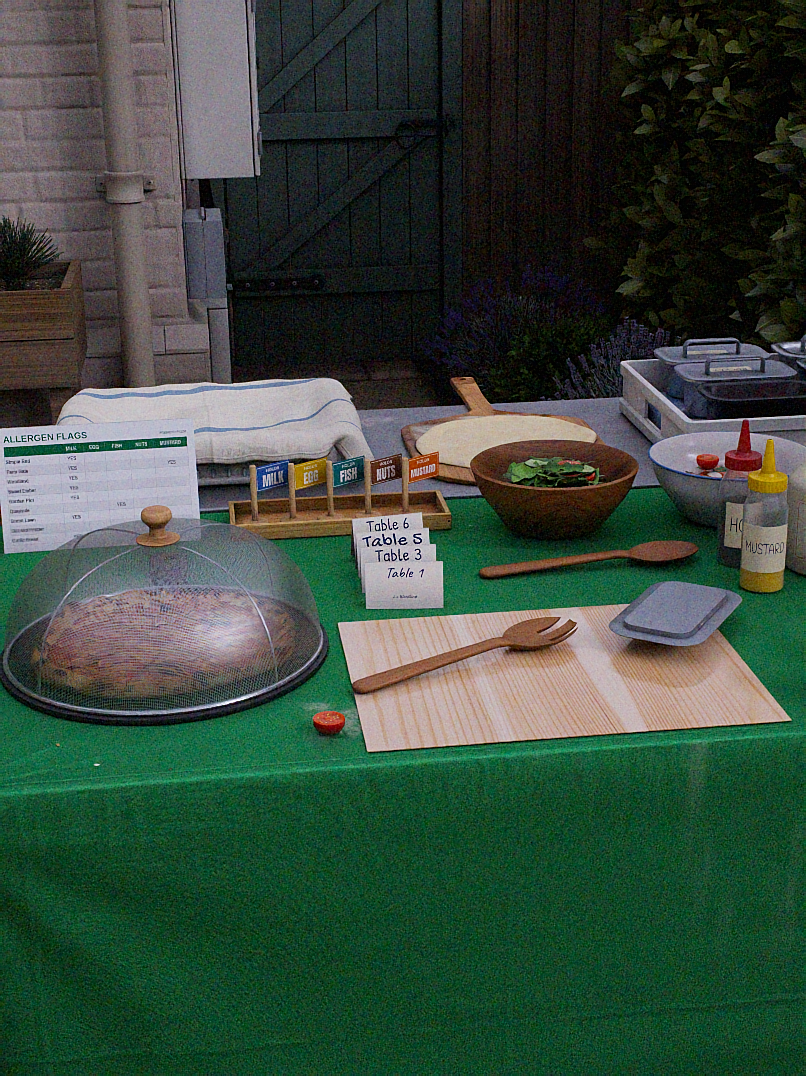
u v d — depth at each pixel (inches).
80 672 65.02
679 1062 64.79
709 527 82.02
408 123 220.80
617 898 61.73
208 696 63.19
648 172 201.95
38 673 64.13
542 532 79.89
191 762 58.58
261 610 63.43
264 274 226.78
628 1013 63.77
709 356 100.21
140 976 60.39
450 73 220.95
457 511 85.06
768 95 159.35
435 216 228.21
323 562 78.07
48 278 145.54
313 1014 62.00
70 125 151.89
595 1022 63.71
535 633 68.53
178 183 154.97
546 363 184.58
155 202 155.38
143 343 154.71
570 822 60.16
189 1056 61.93
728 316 185.45
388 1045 62.88
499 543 80.24
